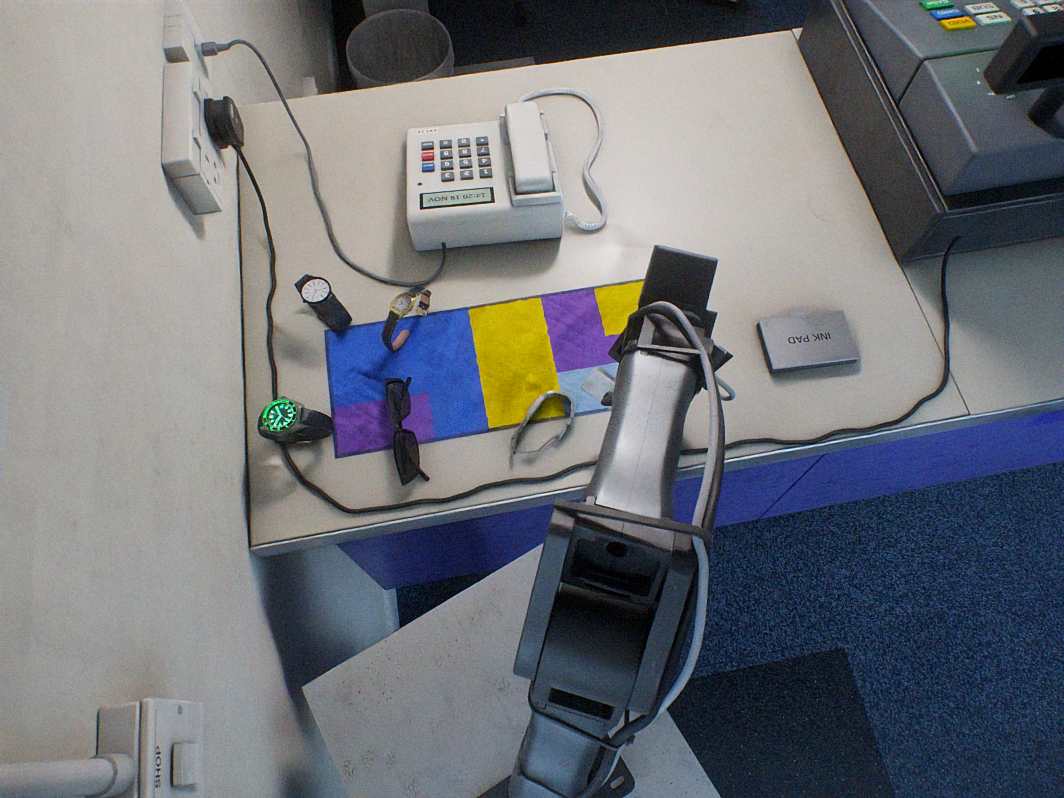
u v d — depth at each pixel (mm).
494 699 791
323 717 783
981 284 982
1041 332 953
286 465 878
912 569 1773
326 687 795
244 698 758
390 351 939
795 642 1705
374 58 2171
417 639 816
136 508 601
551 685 458
